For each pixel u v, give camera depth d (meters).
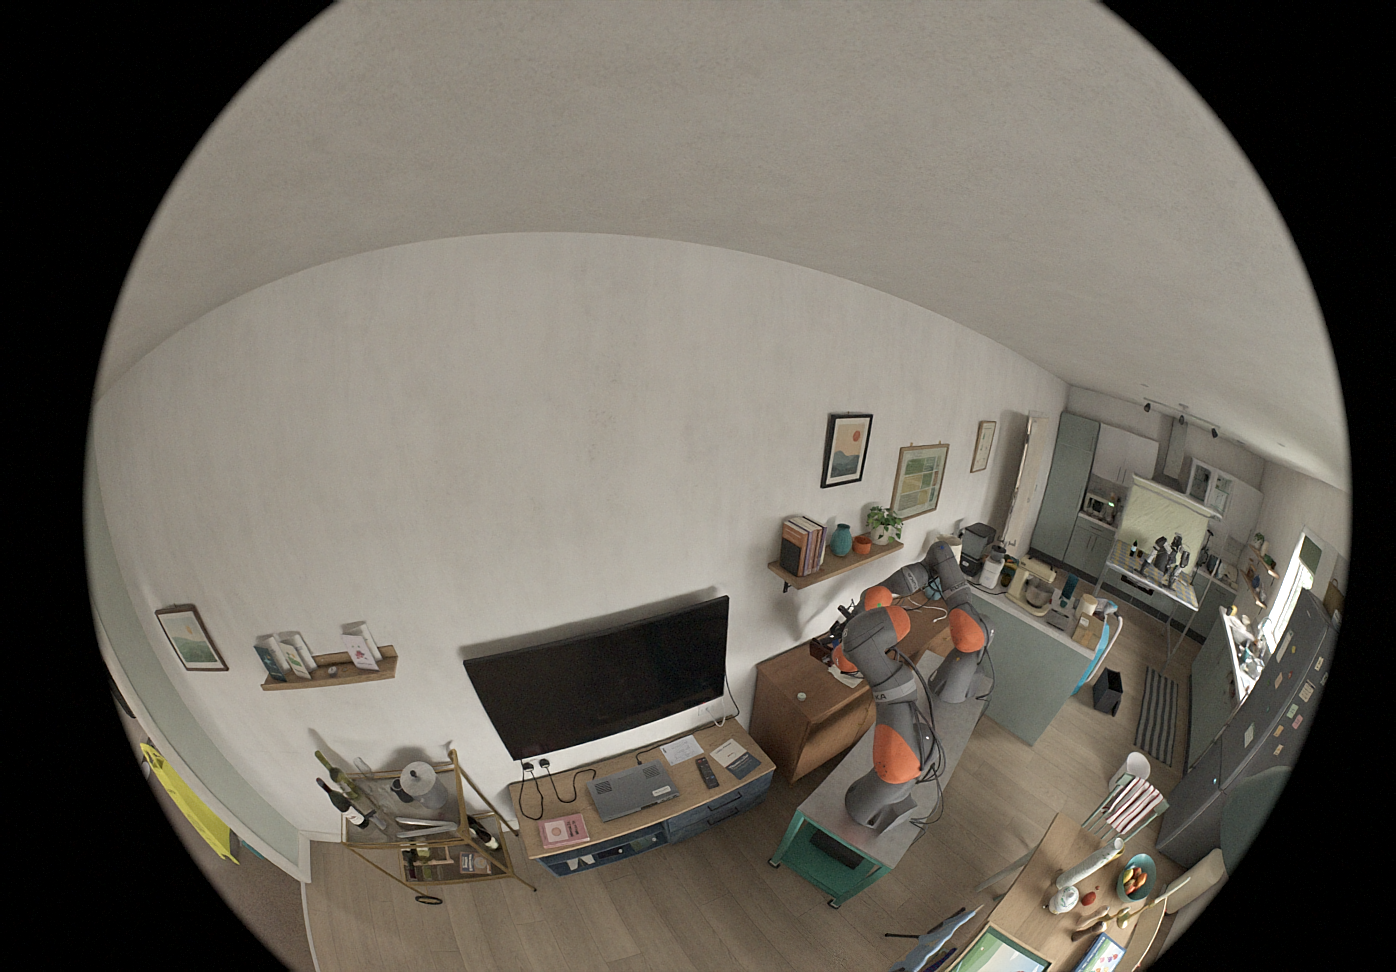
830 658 1.582
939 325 1.740
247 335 0.397
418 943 0.501
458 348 0.803
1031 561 1.977
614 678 1.282
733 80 0.264
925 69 0.174
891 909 1.023
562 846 1.072
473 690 1.114
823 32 0.157
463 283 0.745
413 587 0.917
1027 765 1.653
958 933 0.754
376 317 0.646
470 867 0.935
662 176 0.553
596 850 1.212
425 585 0.937
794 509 1.594
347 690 0.833
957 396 2.035
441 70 0.134
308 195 0.211
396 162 0.275
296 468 0.621
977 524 2.457
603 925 0.988
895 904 1.046
